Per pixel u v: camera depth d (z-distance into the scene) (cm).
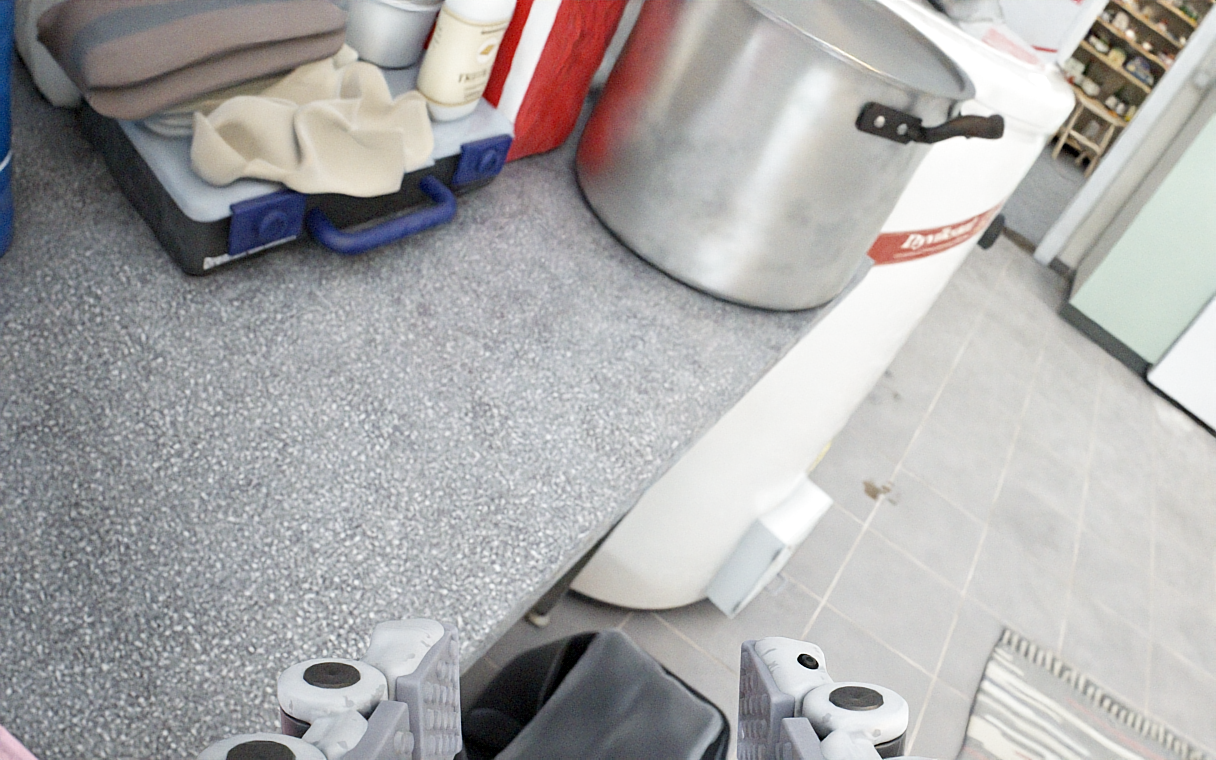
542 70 62.9
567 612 133.0
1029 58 112.8
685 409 56.5
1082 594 220.4
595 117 69.5
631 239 66.8
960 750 154.3
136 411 30.6
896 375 261.8
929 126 67.6
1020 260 415.9
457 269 53.7
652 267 67.9
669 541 127.2
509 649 120.6
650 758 93.2
